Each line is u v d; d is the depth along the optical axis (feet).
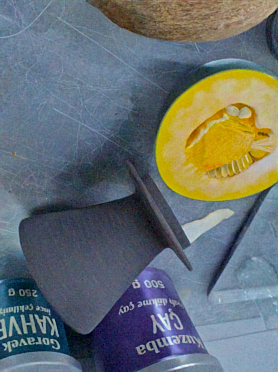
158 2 0.742
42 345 1.242
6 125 1.088
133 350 1.337
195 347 1.374
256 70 0.970
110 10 0.802
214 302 1.880
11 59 0.987
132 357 1.321
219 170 1.177
